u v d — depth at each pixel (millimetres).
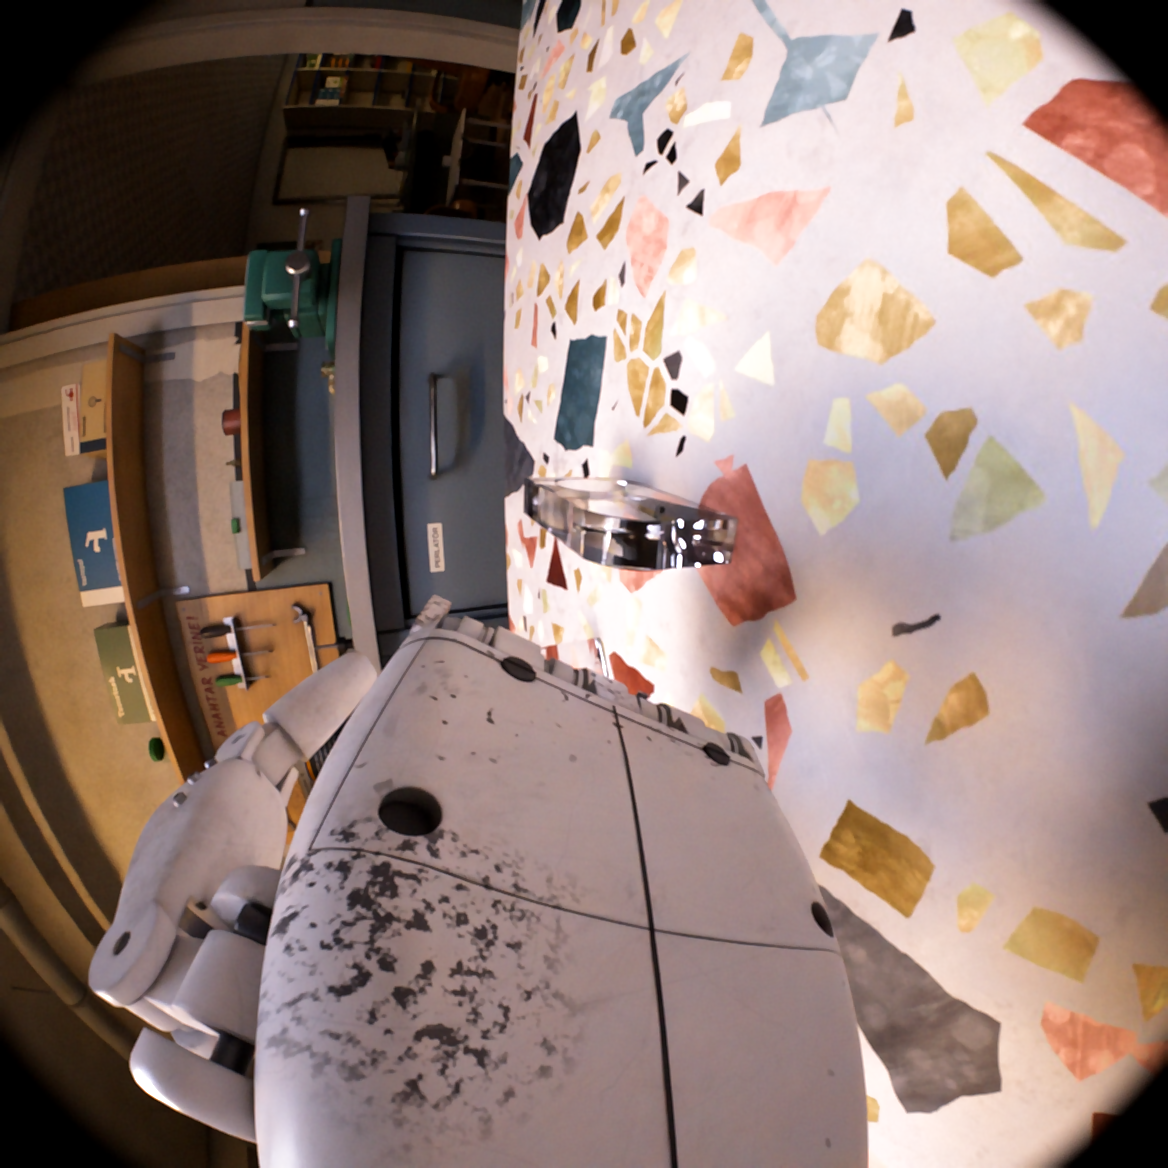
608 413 276
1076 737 74
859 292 116
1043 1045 59
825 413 139
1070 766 75
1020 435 83
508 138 2515
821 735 155
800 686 164
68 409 617
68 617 783
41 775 764
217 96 1597
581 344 298
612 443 276
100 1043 749
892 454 119
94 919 861
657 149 186
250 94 2102
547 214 327
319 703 89
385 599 666
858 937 134
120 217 1173
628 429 257
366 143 3319
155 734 951
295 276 421
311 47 696
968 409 95
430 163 2562
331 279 498
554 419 357
